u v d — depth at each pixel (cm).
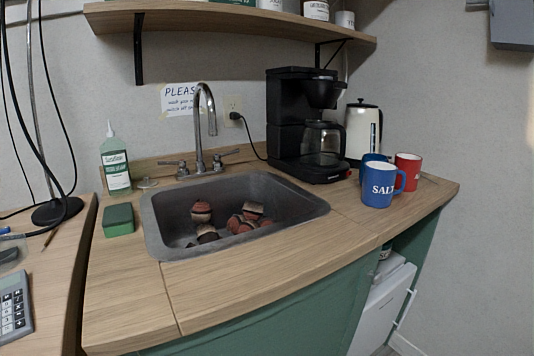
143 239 43.1
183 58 70.2
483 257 61.5
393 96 84.6
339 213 52.9
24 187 54.9
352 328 59.5
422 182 69.3
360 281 51.2
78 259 38.6
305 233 45.6
